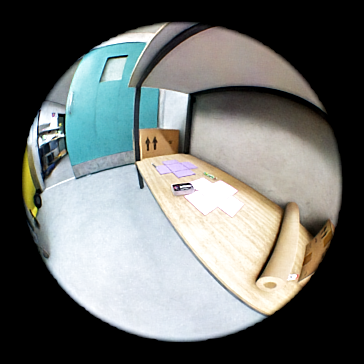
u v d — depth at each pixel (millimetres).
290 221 189
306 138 166
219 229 284
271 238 223
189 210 352
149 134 785
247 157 522
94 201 639
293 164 280
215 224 301
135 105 503
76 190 695
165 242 477
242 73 194
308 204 204
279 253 121
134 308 122
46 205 316
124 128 1020
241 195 446
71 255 196
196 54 143
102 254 321
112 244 396
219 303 173
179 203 380
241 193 461
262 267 145
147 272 316
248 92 341
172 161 753
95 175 1003
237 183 547
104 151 1001
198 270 348
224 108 533
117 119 905
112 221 529
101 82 468
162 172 585
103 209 595
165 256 406
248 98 364
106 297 113
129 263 334
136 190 844
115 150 1089
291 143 261
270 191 431
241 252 206
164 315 121
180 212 341
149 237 490
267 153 404
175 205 369
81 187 755
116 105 796
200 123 765
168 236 512
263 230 261
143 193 819
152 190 435
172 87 534
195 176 577
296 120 181
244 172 566
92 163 955
